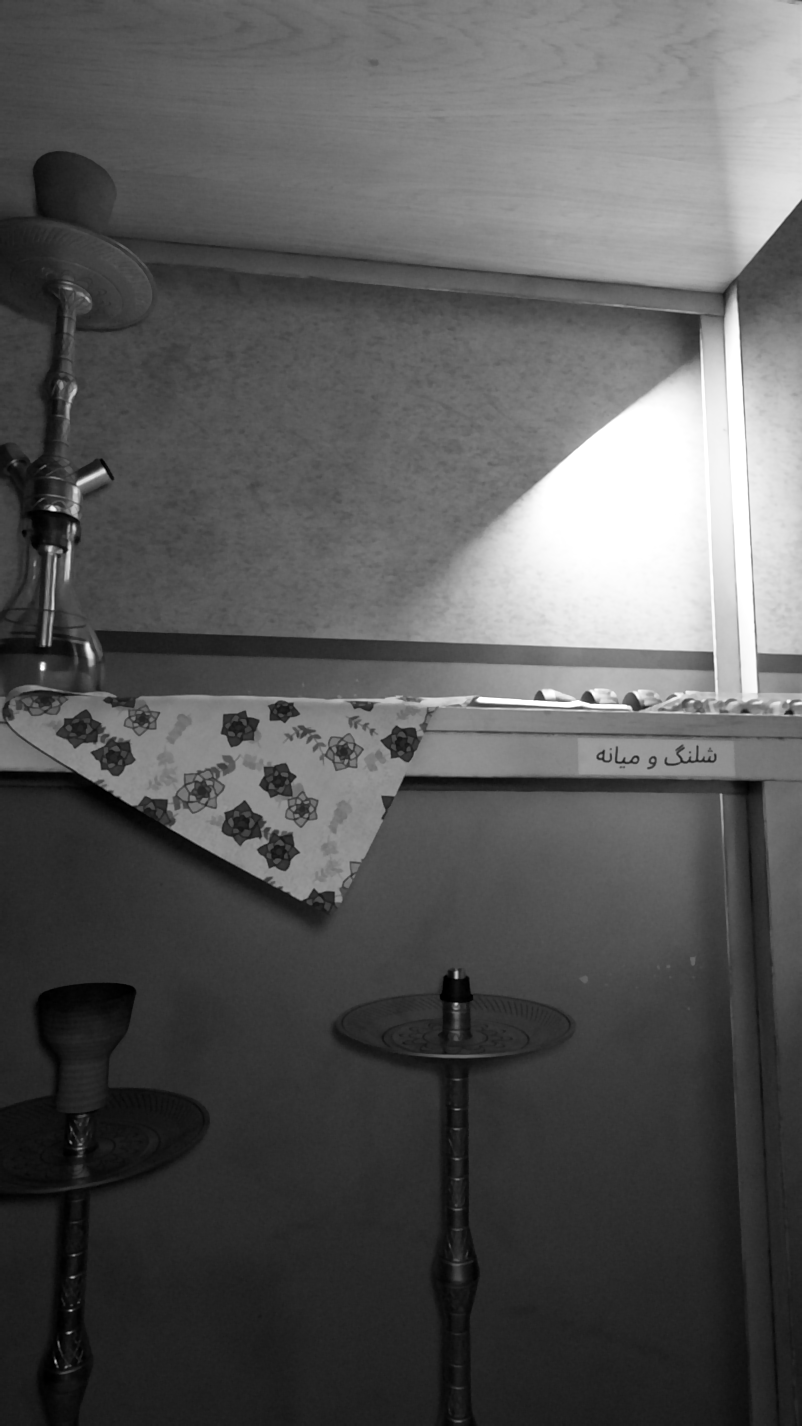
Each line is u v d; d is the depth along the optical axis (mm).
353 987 919
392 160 845
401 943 932
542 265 1007
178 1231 861
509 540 1016
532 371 1052
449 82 754
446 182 874
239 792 489
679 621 1032
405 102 776
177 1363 845
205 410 987
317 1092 899
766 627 1047
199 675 943
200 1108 683
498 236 956
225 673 947
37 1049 867
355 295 1033
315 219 930
